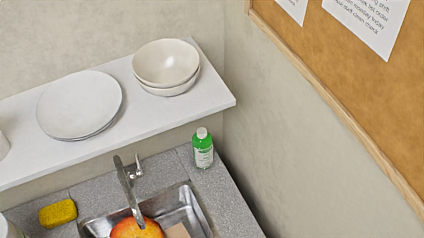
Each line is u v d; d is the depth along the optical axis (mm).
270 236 1269
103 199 1170
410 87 427
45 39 783
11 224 853
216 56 1066
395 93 458
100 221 1148
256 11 751
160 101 818
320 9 547
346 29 507
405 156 477
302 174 856
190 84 782
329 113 658
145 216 1195
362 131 550
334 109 599
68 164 733
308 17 586
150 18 869
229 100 813
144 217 1176
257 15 745
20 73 817
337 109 590
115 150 1192
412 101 432
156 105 811
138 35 892
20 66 803
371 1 436
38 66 827
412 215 518
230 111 1204
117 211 1144
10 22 712
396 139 485
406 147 470
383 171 525
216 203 1152
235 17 897
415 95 424
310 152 781
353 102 554
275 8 674
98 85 822
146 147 1252
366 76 503
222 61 1093
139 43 912
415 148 453
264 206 1216
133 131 767
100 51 877
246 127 1113
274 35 703
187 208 1314
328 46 564
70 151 739
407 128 457
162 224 1277
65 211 1101
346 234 742
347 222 723
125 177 984
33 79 847
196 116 799
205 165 1210
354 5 469
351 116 569
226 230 1093
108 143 749
